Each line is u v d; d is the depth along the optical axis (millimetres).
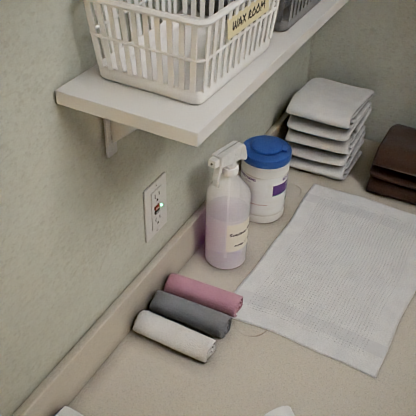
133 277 1129
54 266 888
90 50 806
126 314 1110
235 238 1229
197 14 960
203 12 893
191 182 1228
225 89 770
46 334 926
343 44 1609
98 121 873
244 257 1288
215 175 1141
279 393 1049
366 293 1232
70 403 1026
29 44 702
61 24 740
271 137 1350
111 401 1031
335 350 1118
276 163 1297
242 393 1048
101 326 1041
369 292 1234
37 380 945
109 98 747
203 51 848
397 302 1213
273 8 815
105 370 1079
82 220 916
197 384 1060
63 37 750
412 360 1109
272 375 1078
